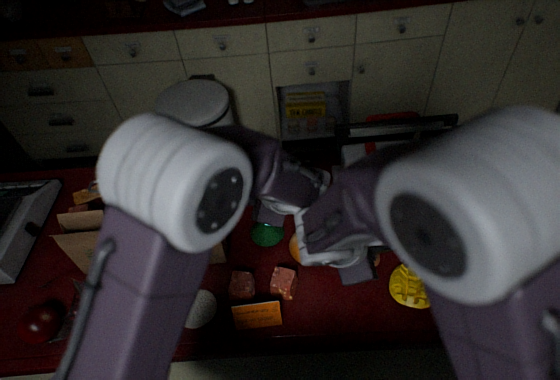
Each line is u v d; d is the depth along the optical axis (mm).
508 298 206
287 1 1966
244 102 2260
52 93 2158
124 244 288
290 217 1047
